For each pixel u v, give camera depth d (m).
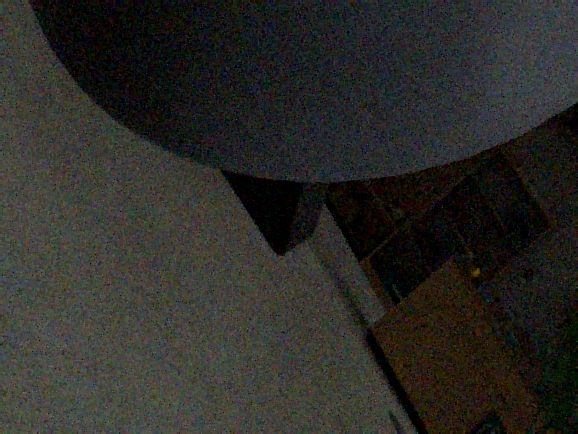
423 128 0.073
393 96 0.069
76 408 2.808
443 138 0.076
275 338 5.281
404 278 10.272
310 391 5.334
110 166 4.331
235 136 0.070
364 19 0.063
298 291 6.505
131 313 3.594
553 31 0.072
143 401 3.258
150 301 3.845
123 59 0.067
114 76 0.069
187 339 3.992
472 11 0.065
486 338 7.744
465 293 7.828
